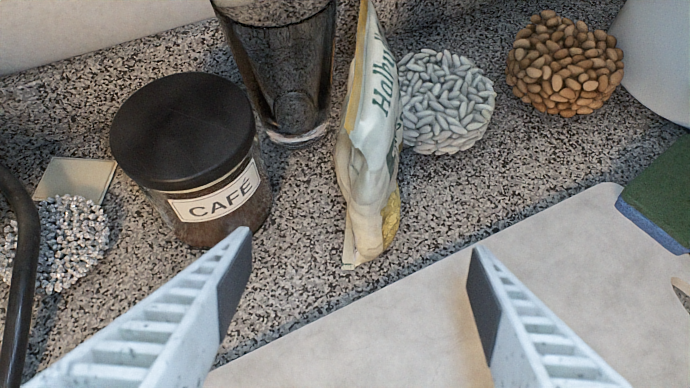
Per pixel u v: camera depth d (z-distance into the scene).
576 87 0.413
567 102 0.430
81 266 0.364
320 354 0.329
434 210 0.399
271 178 0.419
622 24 0.449
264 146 0.438
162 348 0.117
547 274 0.356
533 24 0.457
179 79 0.336
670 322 0.335
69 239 0.374
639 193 0.366
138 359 0.116
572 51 0.431
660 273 0.354
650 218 0.360
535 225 0.377
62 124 0.431
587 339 0.331
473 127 0.399
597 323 0.336
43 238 0.380
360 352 0.329
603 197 0.389
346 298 0.361
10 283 0.340
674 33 0.394
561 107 0.428
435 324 0.338
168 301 0.141
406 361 0.326
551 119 0.447
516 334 0.132
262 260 0.379
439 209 0.400
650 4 0.414
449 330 0.336
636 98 0.442
